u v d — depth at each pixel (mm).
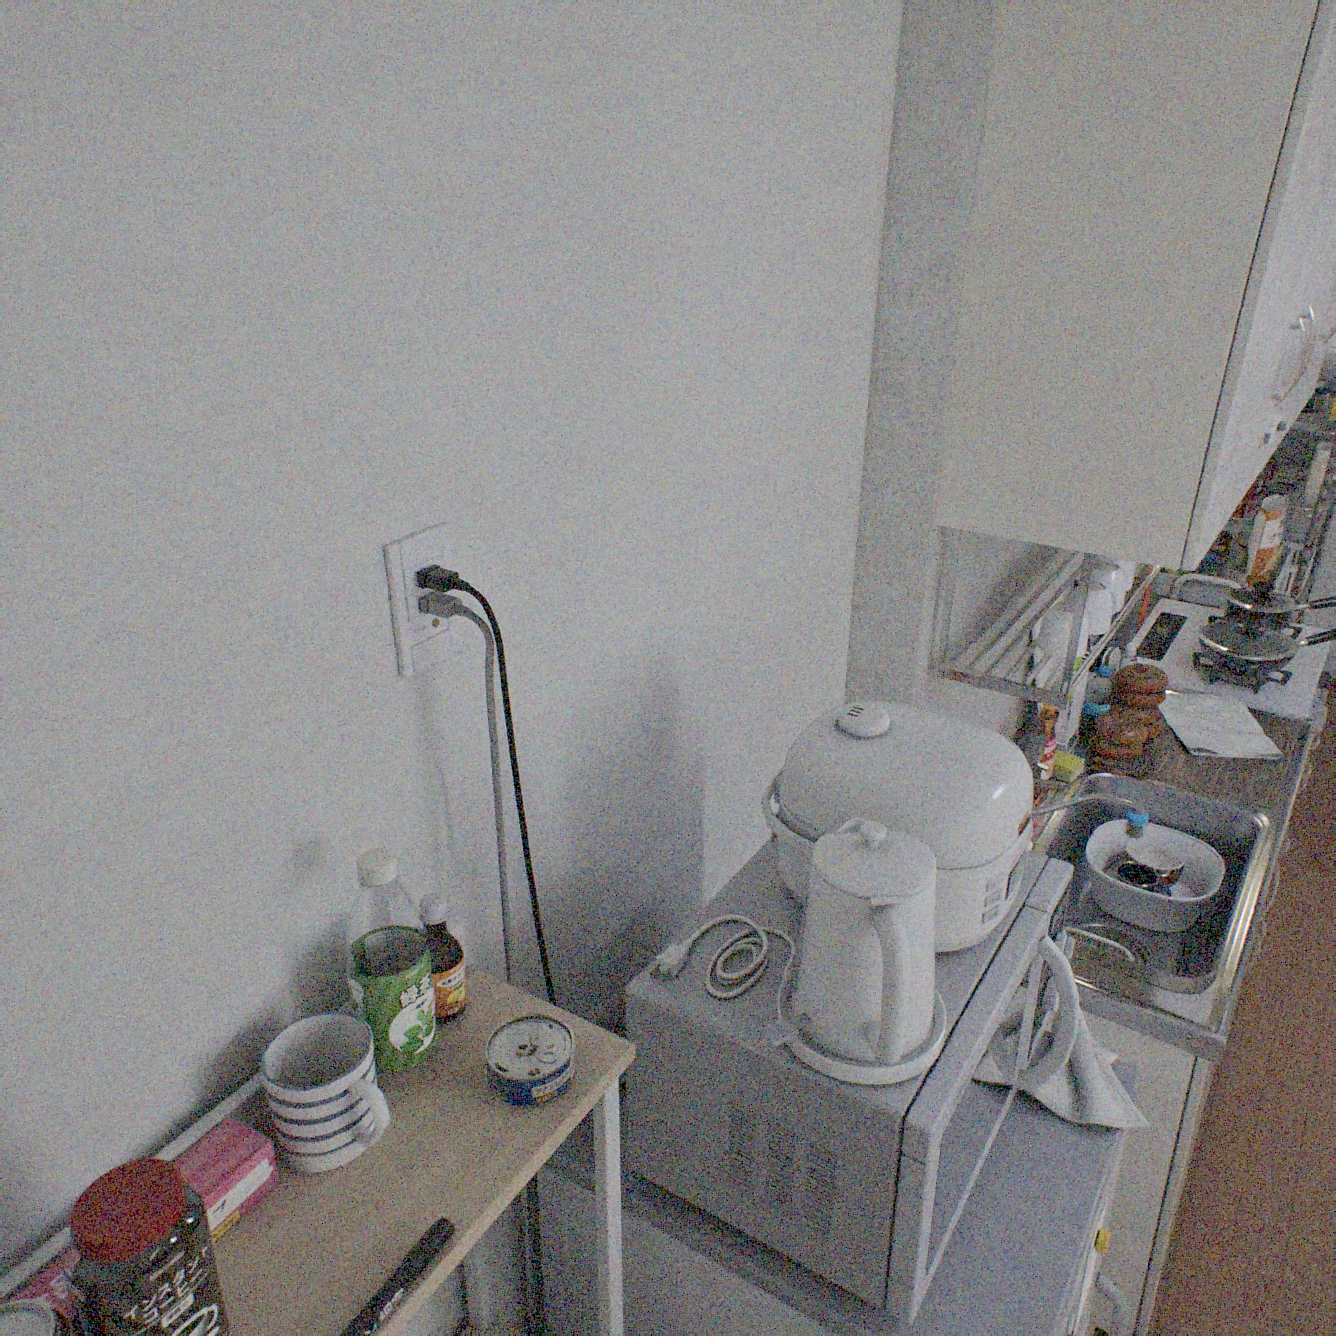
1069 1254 1212
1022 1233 1230
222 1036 934
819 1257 1144
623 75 1074
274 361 820
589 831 1342
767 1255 1198
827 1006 1039
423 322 930
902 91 1559
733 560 1489
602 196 1087
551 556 1149
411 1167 930
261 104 771
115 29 686
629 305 1163
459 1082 1006
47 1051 805
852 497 1781
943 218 1589
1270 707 2843
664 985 1154
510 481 1068
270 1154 901
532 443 1082
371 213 863
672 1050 1144
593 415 1154
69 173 680
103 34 681
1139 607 3700
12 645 713
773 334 1436
